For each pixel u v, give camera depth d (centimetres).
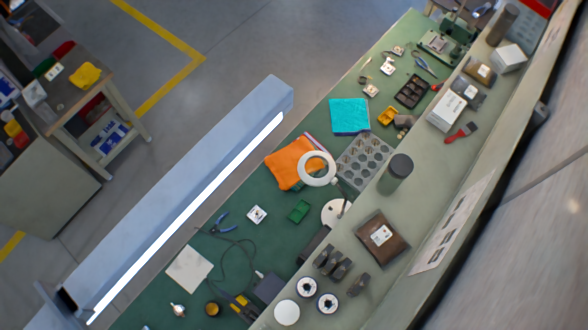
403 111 173.3
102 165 225.1
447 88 121.3
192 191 24.8
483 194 75.7
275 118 29.0
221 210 153.3
